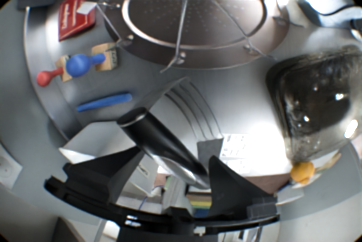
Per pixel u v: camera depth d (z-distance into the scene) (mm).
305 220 940
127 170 85
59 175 214
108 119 258
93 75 188
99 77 190
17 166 100
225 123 214
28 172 128
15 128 118
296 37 91
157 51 144
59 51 152
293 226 1135
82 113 262
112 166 68
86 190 57
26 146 143
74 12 79
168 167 106
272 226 1744
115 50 148
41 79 119
